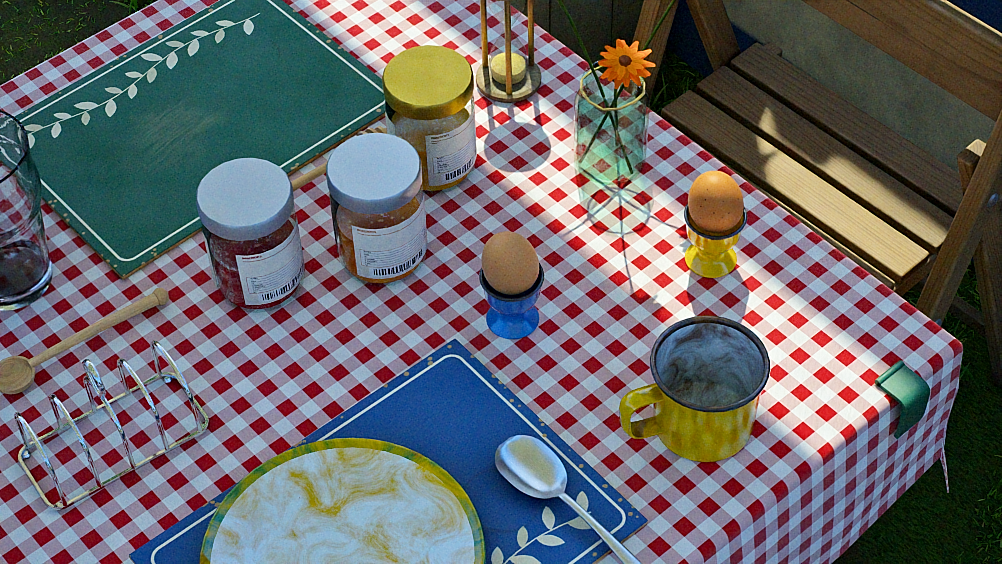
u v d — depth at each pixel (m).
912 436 1.390
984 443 2.194
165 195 1.470
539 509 1.266
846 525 1.382
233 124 1.523
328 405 1.334
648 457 1.299
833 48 2.294
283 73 1.563
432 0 1.630
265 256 1.341
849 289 1.398
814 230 1.835
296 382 1.349
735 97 1.963
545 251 1.430
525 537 1.251
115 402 1.335
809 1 1.756
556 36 2.354
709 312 1.386
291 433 1.318
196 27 1.605
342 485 1.275
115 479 1.289
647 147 1.503
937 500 2.142
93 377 1.242
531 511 1.265
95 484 1.292
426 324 1.383
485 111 1.535
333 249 1.435
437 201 1.467
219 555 1.228
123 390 1.347
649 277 1.410
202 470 1.298
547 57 1.578
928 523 2.121
